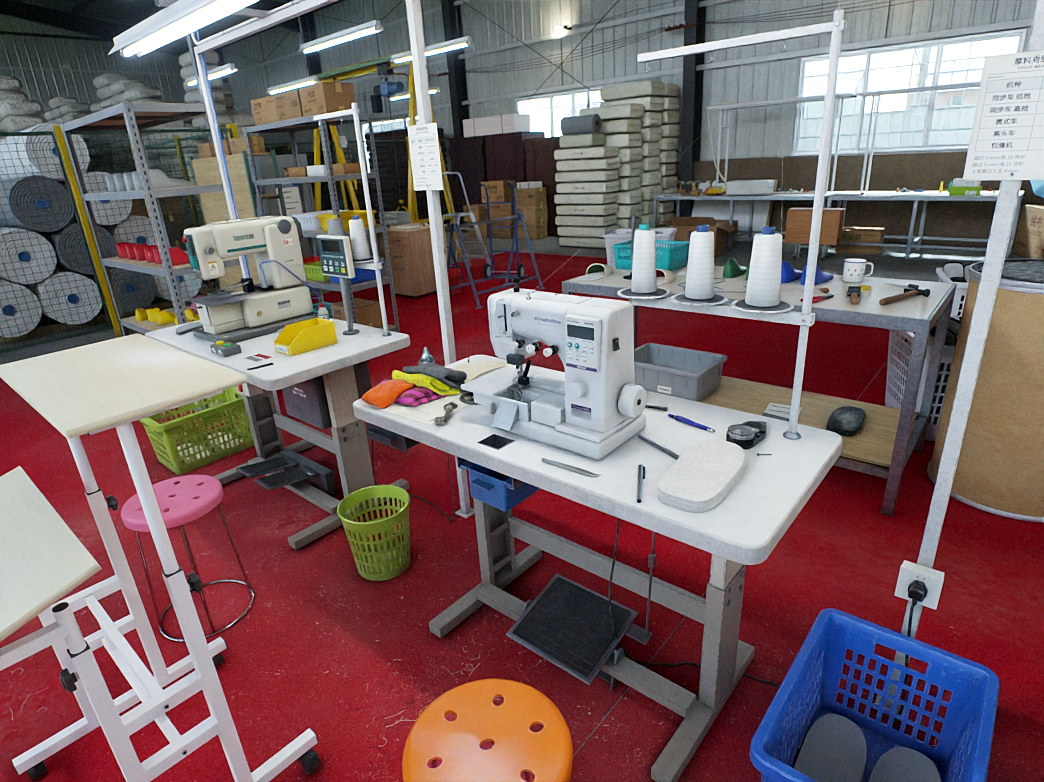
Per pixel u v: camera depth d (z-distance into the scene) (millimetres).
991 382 2205
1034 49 989
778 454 1302
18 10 14721
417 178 2077
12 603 960
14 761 1439
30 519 1163
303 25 14955
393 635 1899
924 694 1372
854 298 2275
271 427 3061
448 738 1036
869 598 1920
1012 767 1369
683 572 2101
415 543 2358
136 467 1047
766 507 1114
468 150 11886
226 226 2413
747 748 1465
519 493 1453
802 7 8267
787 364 4008
